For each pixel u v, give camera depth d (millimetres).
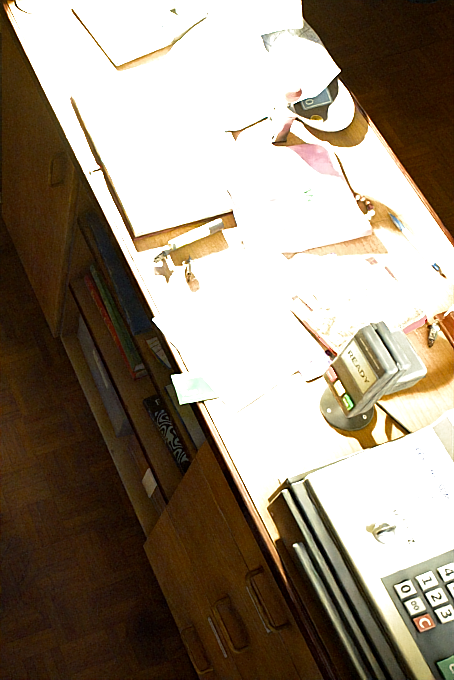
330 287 1477
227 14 1756
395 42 3051
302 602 1270
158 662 2132
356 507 1189
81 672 2120
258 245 1524
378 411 1402
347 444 1377
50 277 2246
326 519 1202
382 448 1209
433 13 3112
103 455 2369
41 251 2254
